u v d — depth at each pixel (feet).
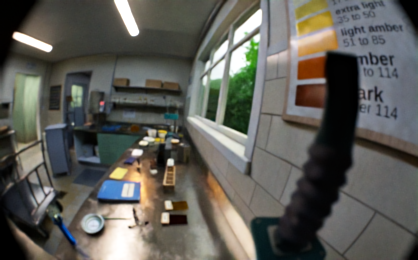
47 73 3.209
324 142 0.178
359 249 0.192
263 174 1.094
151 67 7.569
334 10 0.298
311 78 0.621
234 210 1.397
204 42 4.618
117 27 3.414
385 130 0.221
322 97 0.562
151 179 2.188
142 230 1.079
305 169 0.210
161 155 3.237
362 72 0.299
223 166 1.946
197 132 3.961
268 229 0.282
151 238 1.016
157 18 3.493
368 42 0.202
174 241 1.067
